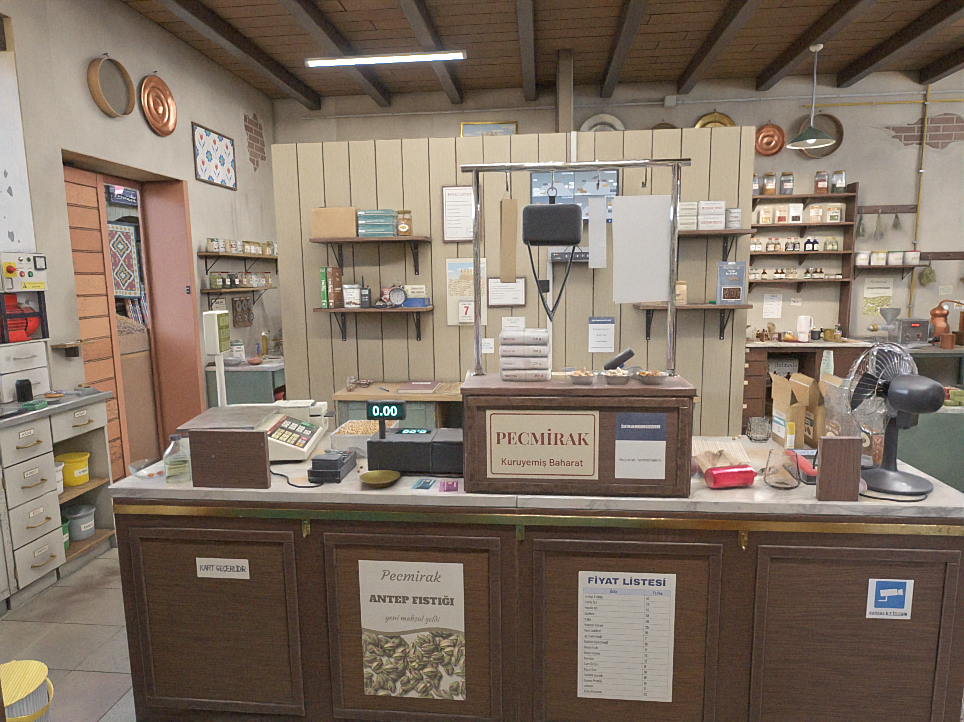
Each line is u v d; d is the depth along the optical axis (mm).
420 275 3642
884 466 1685
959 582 1561
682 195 3429
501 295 3595
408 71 5354
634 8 3843
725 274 3271
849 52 5032
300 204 3654
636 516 1623
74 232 3780
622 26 4169
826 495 1574
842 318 5776
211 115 4990
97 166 3984
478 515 1661
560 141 3454
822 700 1640
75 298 3532
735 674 1657
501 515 1654
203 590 1783
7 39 3111
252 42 4641
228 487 1741
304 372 3801
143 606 1805
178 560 1777
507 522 1655
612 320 3563
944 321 5489
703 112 5729
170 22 4253
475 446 1644
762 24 4441
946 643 1580
